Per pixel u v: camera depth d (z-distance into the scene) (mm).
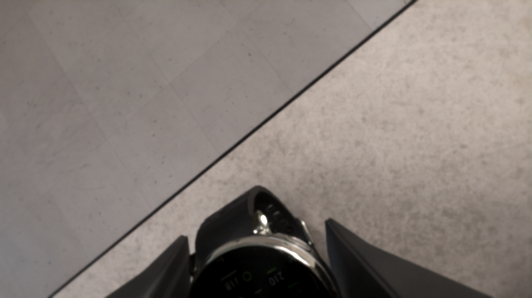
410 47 155
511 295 143
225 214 117
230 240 105
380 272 79
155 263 96
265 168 167
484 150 147
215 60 1144
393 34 157
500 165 146
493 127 147
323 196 161
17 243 1277
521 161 144
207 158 1134
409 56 155
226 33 1140
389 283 74
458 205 148
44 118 1277
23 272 1266
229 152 172
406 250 152
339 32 1062
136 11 1215
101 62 1236
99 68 1236
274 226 157
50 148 1265
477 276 146
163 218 177
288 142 165
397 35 157
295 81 1085
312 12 1083
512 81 146
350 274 96
